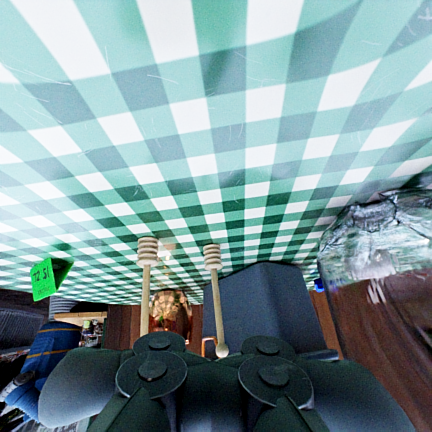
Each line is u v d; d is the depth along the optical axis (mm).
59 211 175
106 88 95
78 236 215
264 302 295
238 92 101
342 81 100
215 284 241
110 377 61
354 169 156
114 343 1447
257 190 170
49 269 256
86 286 384
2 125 108
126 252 260
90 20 77
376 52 93
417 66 102
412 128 129
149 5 74
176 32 80
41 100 98
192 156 134
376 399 57
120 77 91
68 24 78
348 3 81
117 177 145
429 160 155
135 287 415
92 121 108
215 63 89
